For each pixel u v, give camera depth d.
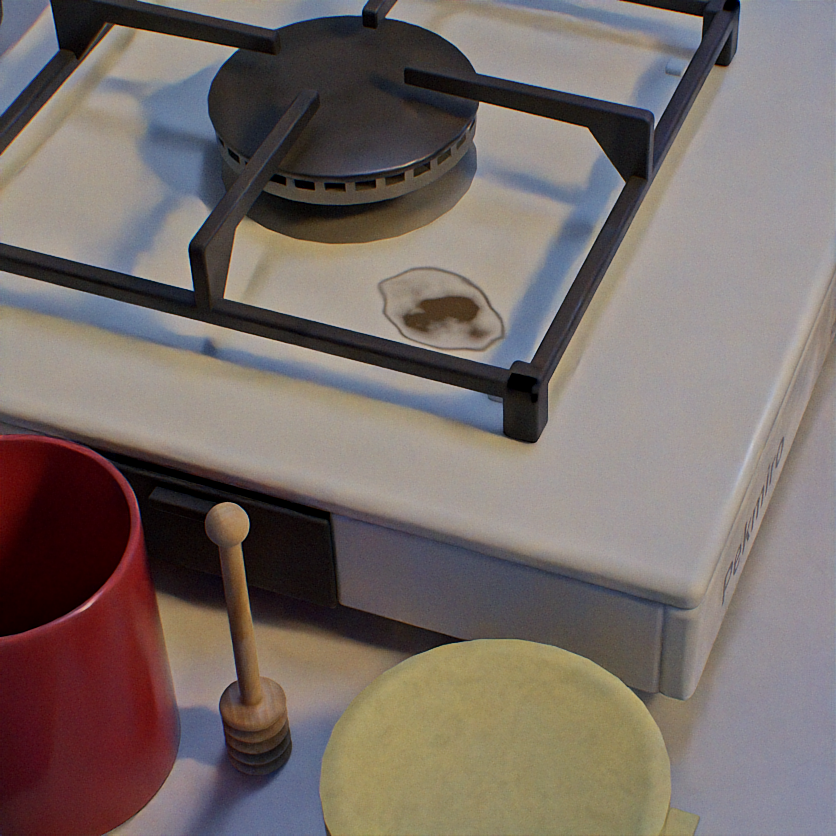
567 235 0.726
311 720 0.669
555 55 0.800
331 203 0.710
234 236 0.667
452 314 0.697
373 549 0.653
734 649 0.688
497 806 0.582
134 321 0.696
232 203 0.662
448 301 0.701
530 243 0.723
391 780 0.588
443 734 0.599
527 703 0.606
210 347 0.687
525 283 0.708
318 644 0.691
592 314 0.697
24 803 0.616
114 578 0.581
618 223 0.692
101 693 0.599
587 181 0.746
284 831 0.640
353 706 0.603
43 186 0.746
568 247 0.721
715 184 0.745
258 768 0.652
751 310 0.698
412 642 0.691
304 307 0.700
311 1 0.826
